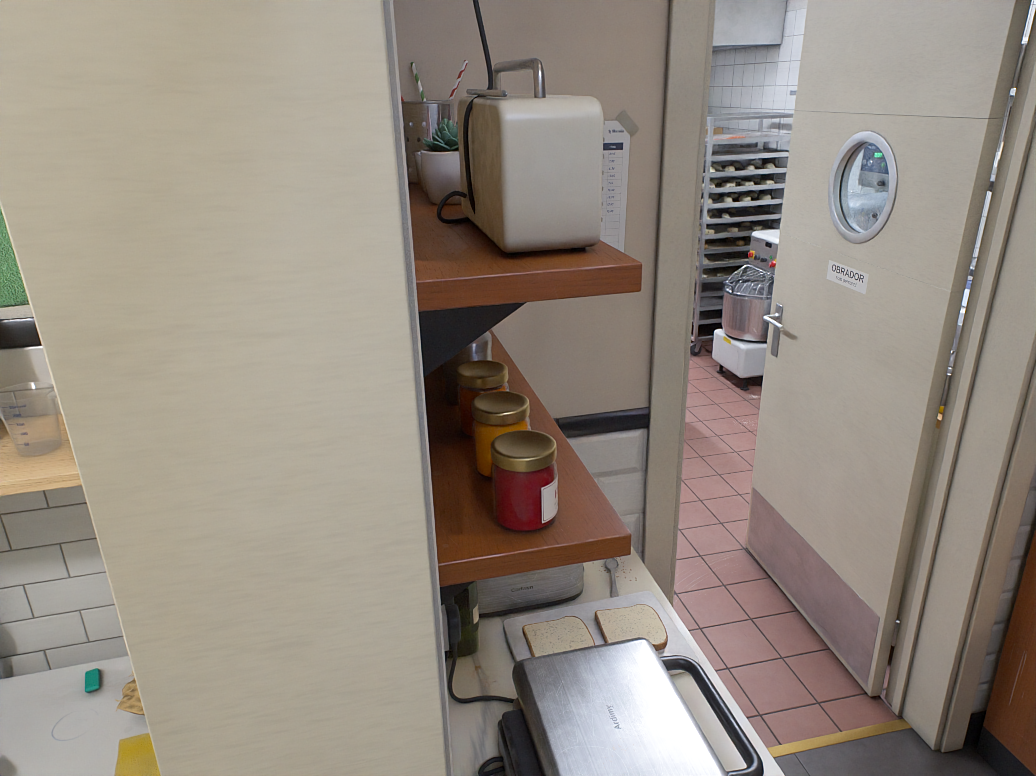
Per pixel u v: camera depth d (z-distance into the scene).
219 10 0.370
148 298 0.411
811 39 2.340
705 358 5.230
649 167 1.349
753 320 4.515
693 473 3.708
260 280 0.421
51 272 0.396
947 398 1.965
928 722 2.183
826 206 2.332
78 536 1.354
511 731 1.034
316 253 0.423
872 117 2.088
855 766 2.133
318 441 0.465
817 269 2.408
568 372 1.463
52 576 1.370
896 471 2.118
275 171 0.402
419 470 0.489
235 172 0.398
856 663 2.404
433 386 1.095
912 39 1.917
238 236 0.410
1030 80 1.651
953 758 2.156
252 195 0.404
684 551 3.097
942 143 1.844
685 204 1.376
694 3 1.250
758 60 5.331
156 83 0.375
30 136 0.372
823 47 2.283
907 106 1.951
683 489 3.565
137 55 0.370
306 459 0.467
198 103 0.383
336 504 0.484
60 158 0.378
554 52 1.240
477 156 0.712
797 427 2.615
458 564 0.691
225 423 0.447
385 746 0.568
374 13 0.386
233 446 0.453
